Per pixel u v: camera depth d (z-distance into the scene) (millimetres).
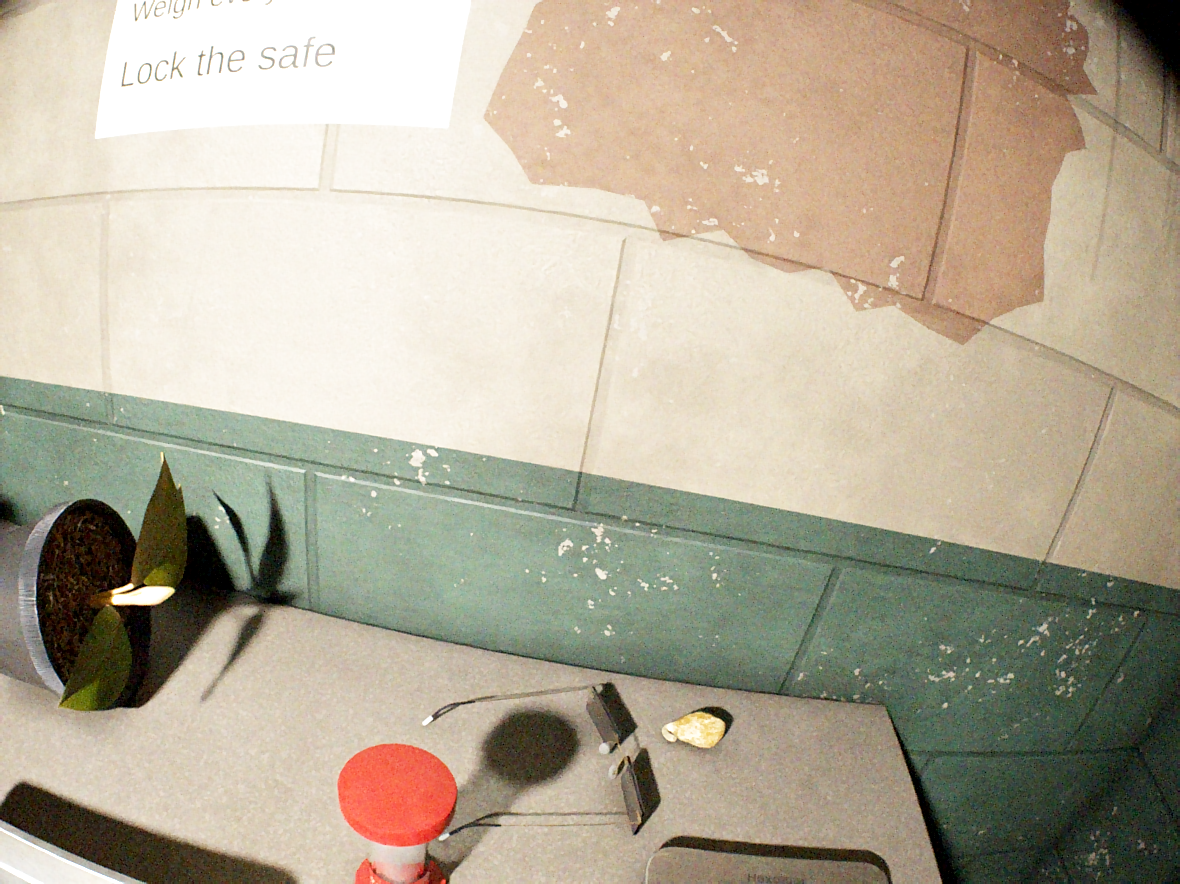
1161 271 348
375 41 353
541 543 509
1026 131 328
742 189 382
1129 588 478
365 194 404
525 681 528
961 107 332
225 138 388
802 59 337
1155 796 509
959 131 340
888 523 475
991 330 399
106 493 532
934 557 484
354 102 374
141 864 305
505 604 537
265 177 401
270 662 492
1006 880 710
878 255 389
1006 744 575
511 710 497
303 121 381
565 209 400
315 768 412
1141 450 418
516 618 543
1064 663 522
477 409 466
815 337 420
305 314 445
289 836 359
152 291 443
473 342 445
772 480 469
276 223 416
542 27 345
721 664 546
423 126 381
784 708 536
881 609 510
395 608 551
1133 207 332
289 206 410
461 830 392
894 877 378
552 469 481
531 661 550
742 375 438
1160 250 341
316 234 418
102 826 318
